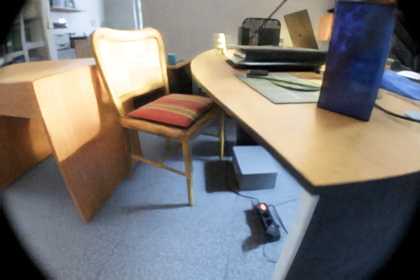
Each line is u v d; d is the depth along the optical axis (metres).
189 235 0.892
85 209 0.908
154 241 0.858
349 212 0.335
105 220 0.948
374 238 0.414
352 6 0.232
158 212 1.011
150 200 1.086
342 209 0.326
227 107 0.313
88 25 3.824
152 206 1.047
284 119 0.268
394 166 0.166
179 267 0.753
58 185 1.158
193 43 2.006
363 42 0.237
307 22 0.861
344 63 0.264
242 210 1.029
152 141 1.695
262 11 1.754
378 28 0.218
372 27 0.223
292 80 0.496
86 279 0.673
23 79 0.638
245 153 1.296
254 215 0.999
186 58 2.087
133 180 1.236
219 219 0.977
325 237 0.360
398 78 0.435
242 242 0.860
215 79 0.507
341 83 0.275
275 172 1.122
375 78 0.239
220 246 0.843
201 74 0.571
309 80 0.513
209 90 0.406
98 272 0.707
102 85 0.976
